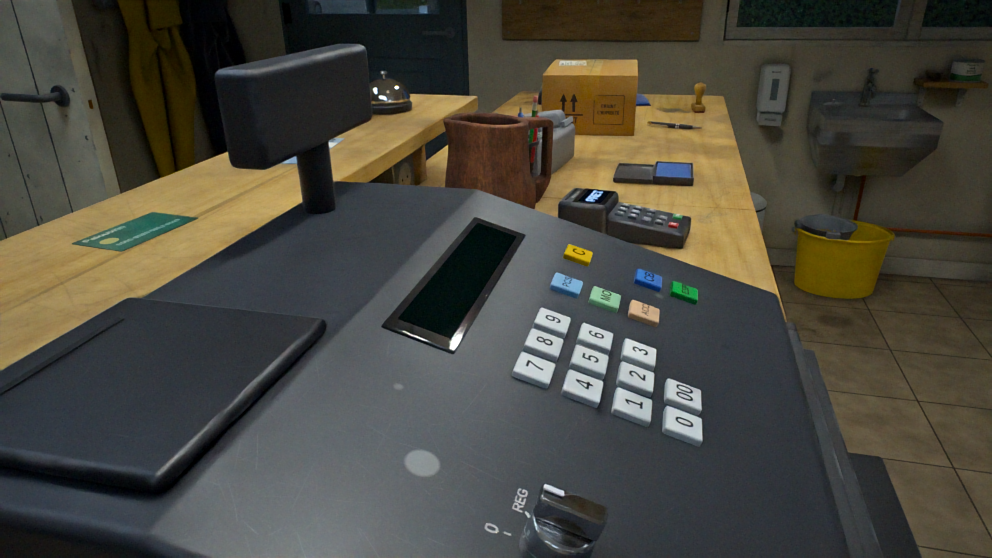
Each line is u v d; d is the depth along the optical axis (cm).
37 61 157.9
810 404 44.2
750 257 92.5
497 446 29.0
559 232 51.4
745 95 294.9
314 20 328.6
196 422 25.3
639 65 300.5
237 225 60.9
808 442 35.6
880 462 43.2
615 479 29.2
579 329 39.5
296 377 29.5
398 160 90.0
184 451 23.9
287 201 67.2
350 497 24.7
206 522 22.3
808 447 35.2
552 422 31.4
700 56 293.1
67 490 23.2
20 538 22.4
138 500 22.7
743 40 286.9
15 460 23.8
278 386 28.9
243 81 39.1
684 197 117.2
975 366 237.5
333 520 23.6
